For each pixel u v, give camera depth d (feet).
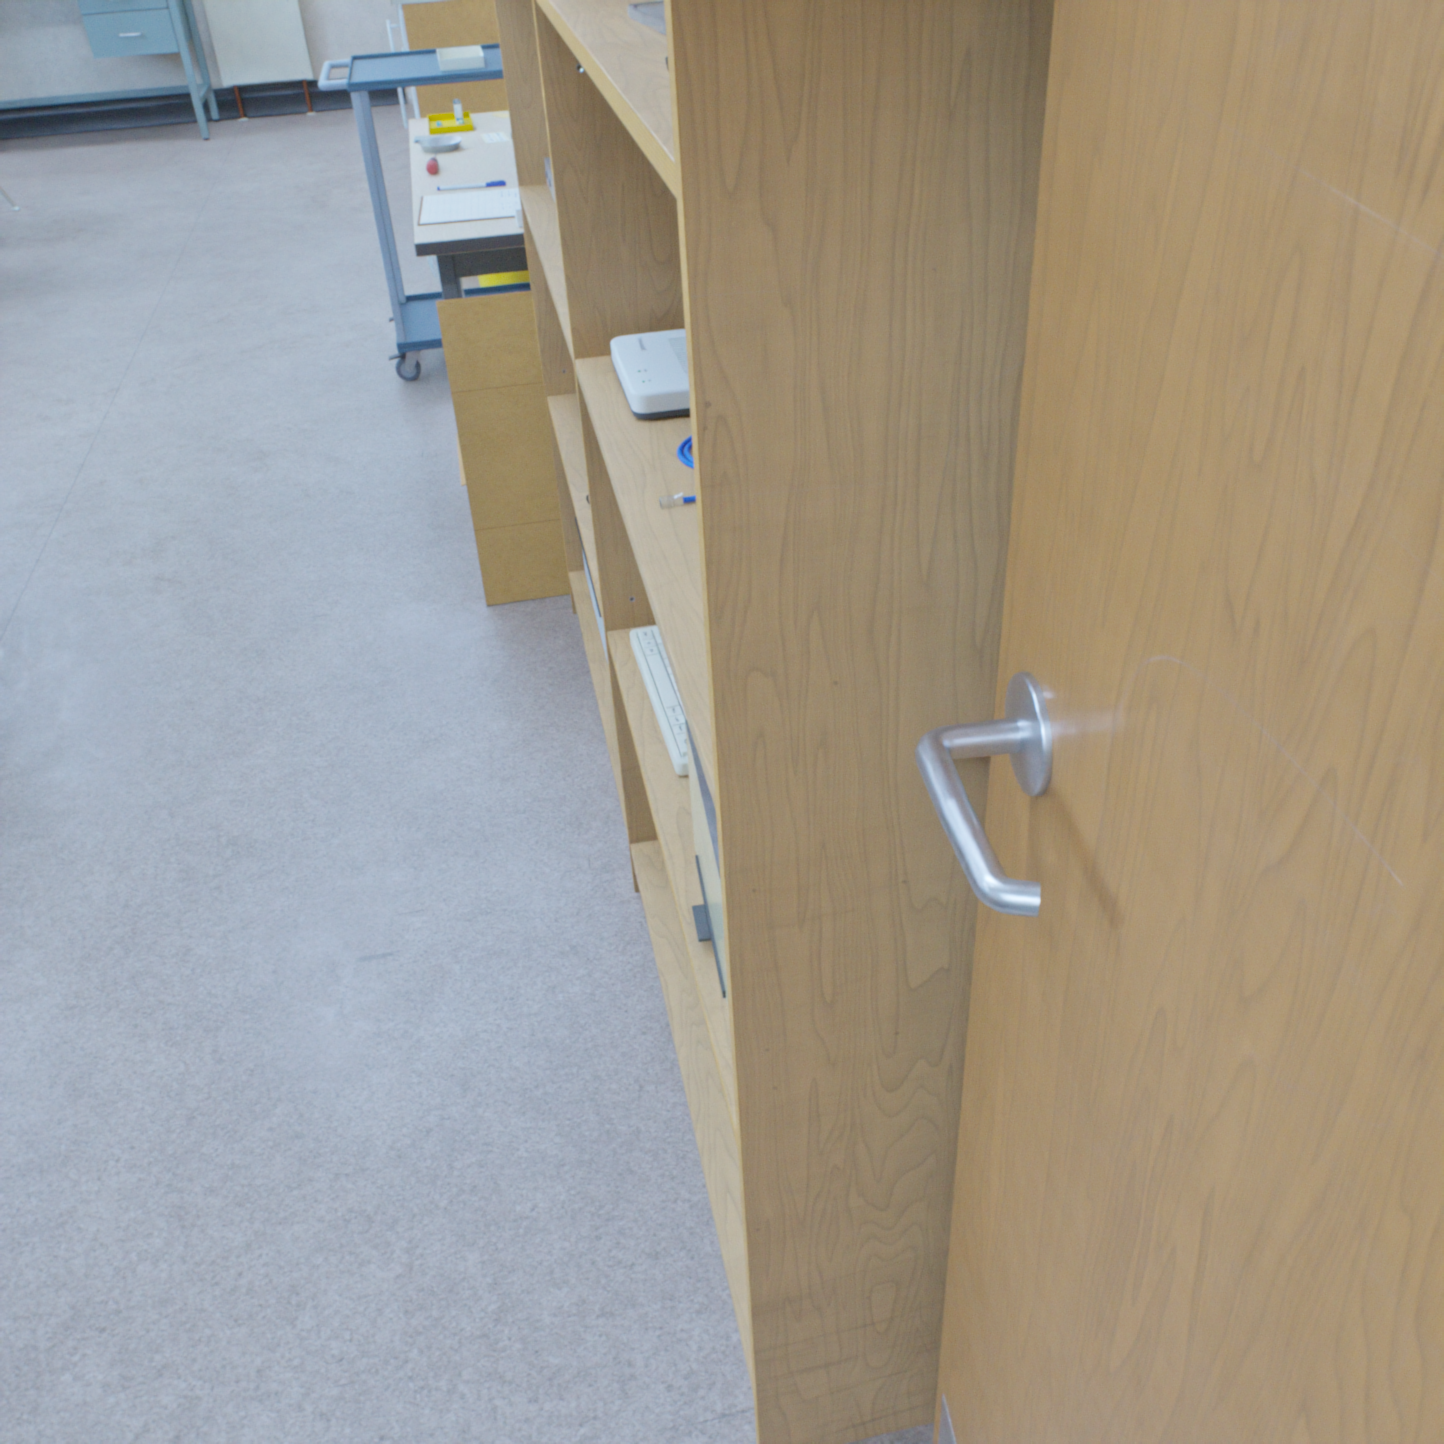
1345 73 1.178
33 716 8.508
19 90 23.721
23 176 21.481
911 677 2.802
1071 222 1.876
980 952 2.847
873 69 2.117
